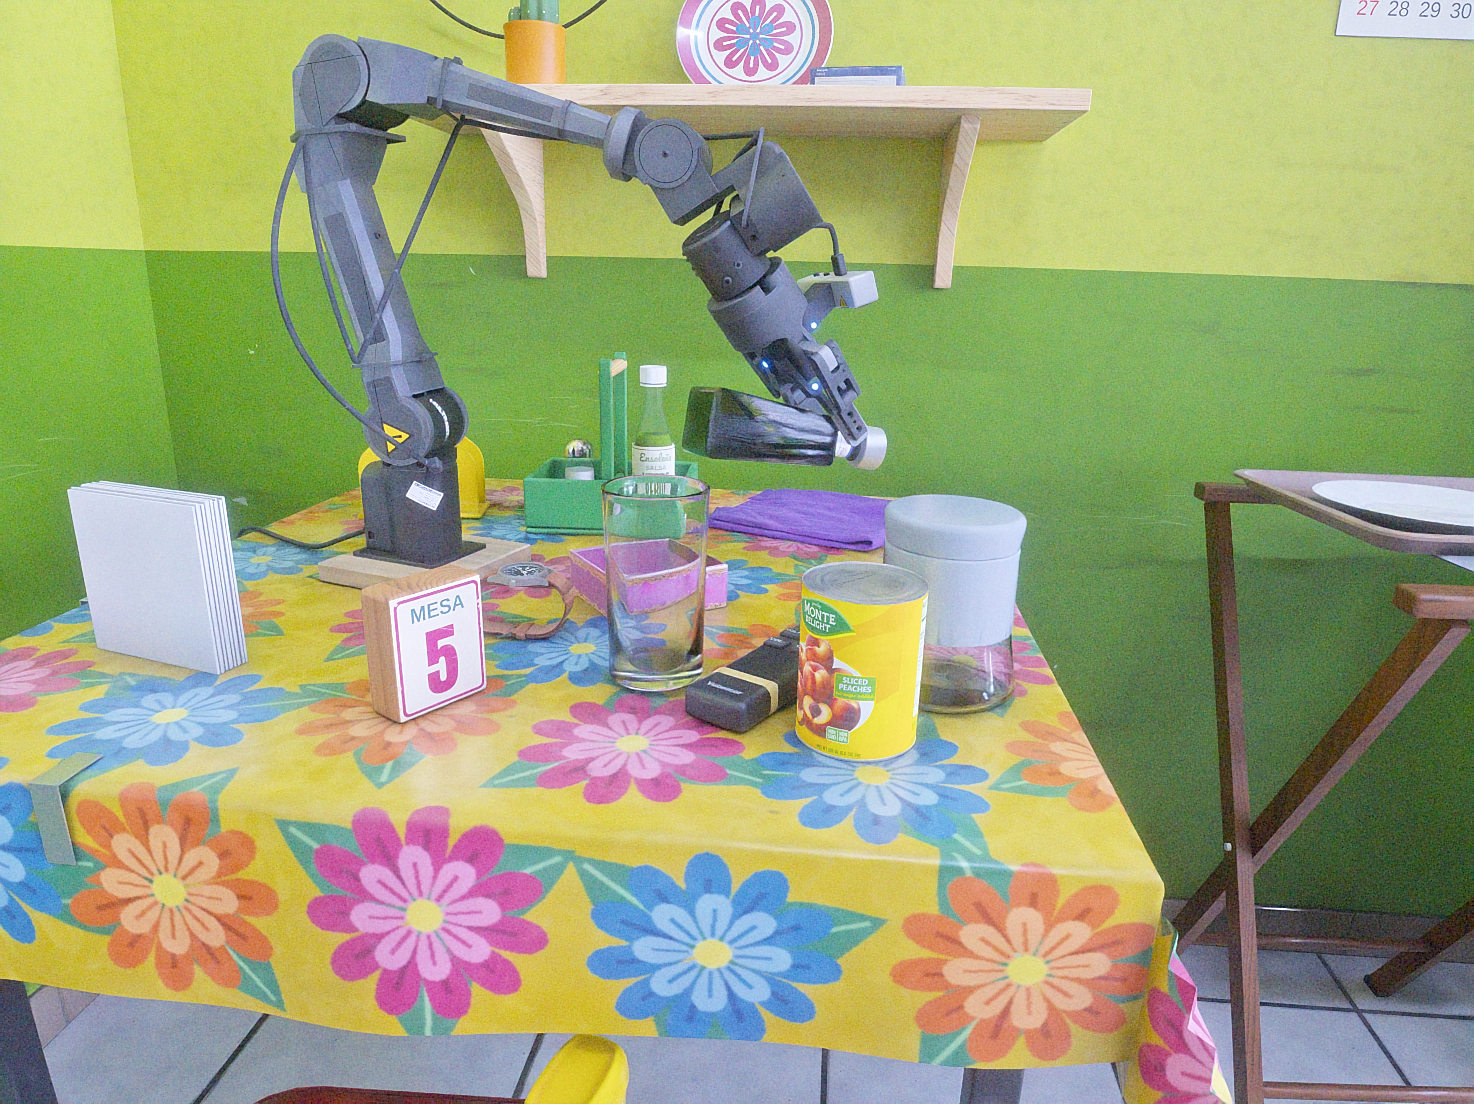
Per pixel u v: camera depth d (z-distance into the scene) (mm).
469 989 487
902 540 585
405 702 560
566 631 720
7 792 492
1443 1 1060
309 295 1310
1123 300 1198
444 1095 651
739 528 1014
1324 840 1388
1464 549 810
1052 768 533
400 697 557
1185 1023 428
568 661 664
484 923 477
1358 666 1305
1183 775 1381
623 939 473
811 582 538
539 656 671
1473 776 1334
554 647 688
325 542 895
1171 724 1360
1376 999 1343
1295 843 1394
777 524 1013
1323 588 1278
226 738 540
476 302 1288
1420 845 1374
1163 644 1326
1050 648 1346
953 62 1140
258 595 779
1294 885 1415
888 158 1180
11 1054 617
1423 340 1172
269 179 1269
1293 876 1411
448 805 480
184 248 1310
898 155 1178
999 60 1134
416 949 483
